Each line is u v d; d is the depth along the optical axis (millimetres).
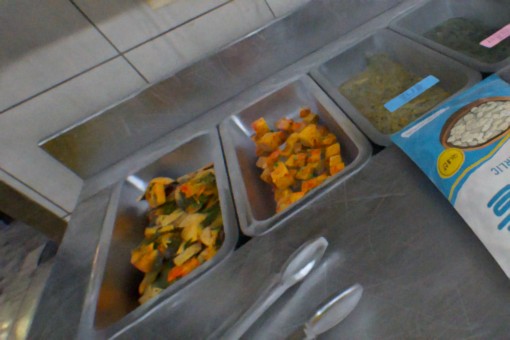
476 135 322
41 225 627
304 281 324
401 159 406
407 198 360
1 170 571
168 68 632
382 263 313
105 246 451
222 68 656
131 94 604
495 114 333
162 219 524
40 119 570
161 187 546
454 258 295
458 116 355
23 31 519
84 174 612
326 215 377
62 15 534
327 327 275
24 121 561
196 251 449
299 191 509
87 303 385
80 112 593
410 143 365
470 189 285
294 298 314
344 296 273
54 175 610
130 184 571
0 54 517
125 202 536
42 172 599
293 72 685
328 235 356
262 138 557
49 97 564
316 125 614
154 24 595
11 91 539
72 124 582
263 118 646
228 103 671
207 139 607
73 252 468
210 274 365
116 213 503
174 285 365
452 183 301
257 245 375
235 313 294
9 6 502
